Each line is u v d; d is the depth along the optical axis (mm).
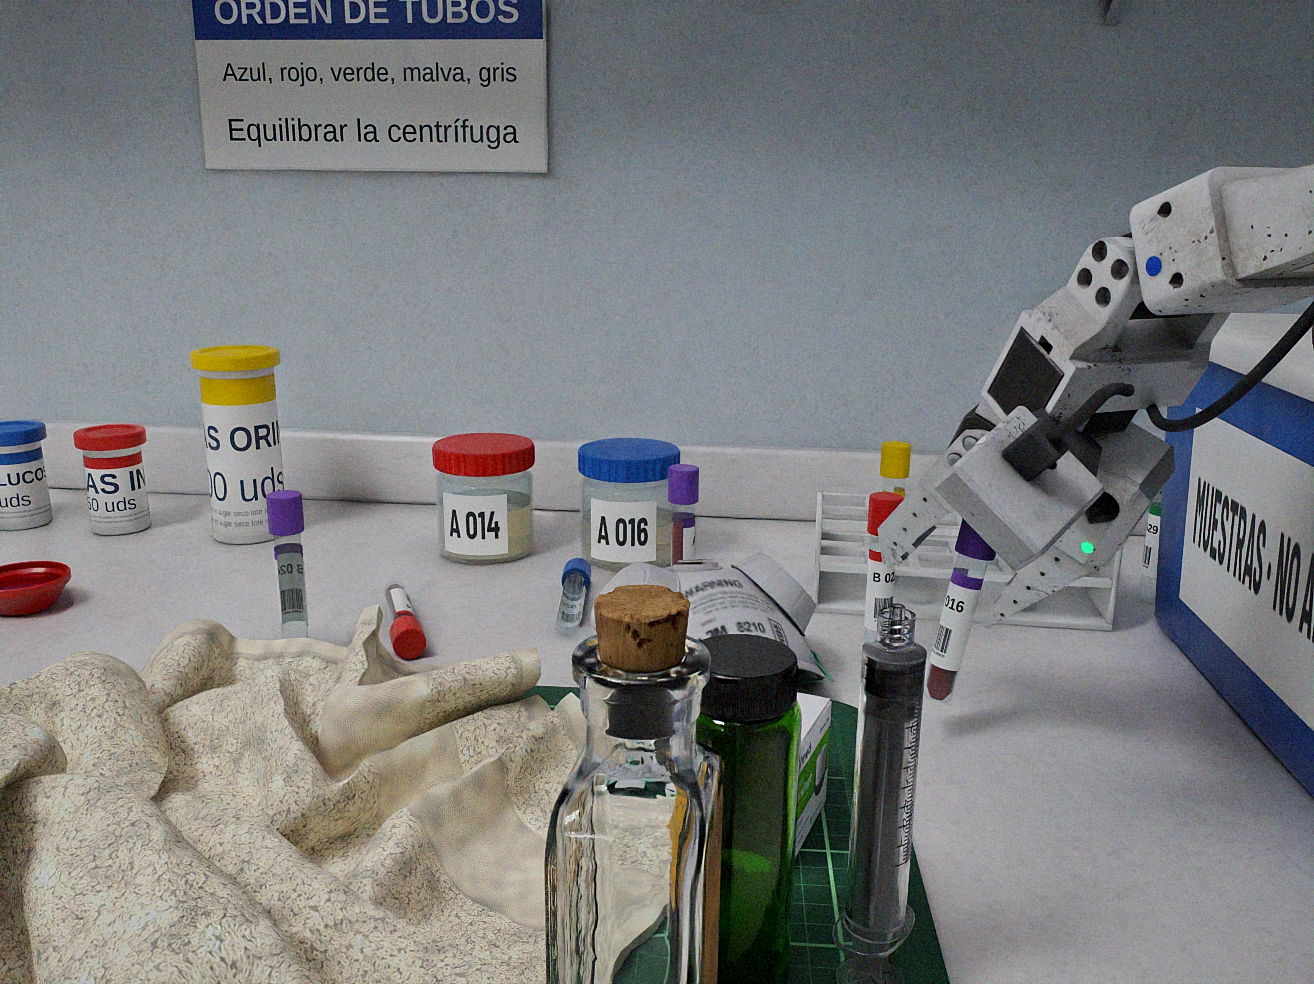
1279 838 398
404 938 298
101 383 821
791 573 665
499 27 719
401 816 351
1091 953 337
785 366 761
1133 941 343
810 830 396
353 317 786
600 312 765
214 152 761
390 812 390
